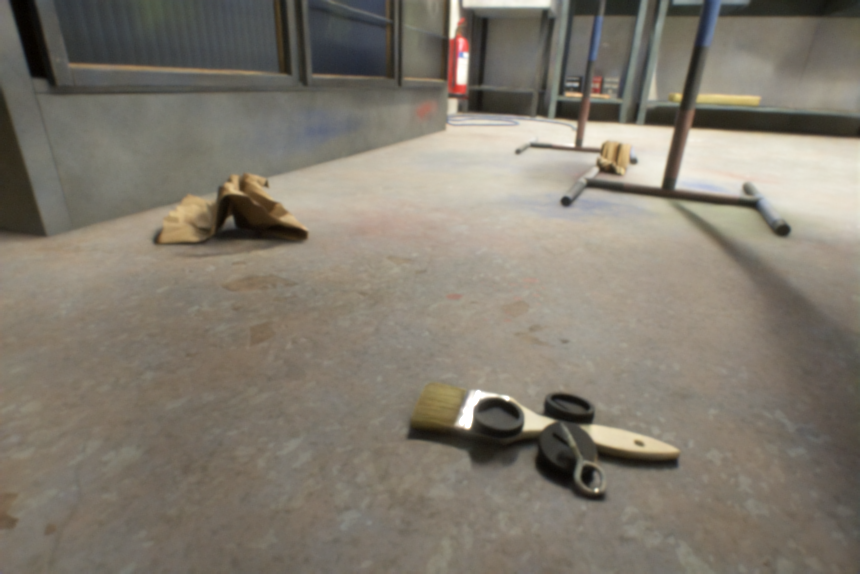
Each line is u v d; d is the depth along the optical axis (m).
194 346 0.446
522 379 0.419
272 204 0.761
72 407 0.360
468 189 1.141
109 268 0.609
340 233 0.783
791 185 1.375
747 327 0.530
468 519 0.283
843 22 3.223
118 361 0.418
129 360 0.421
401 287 0.591
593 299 0.582
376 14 1.575
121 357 0.424
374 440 0.341
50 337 0.450
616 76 3.765
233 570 0.248
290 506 0.286
